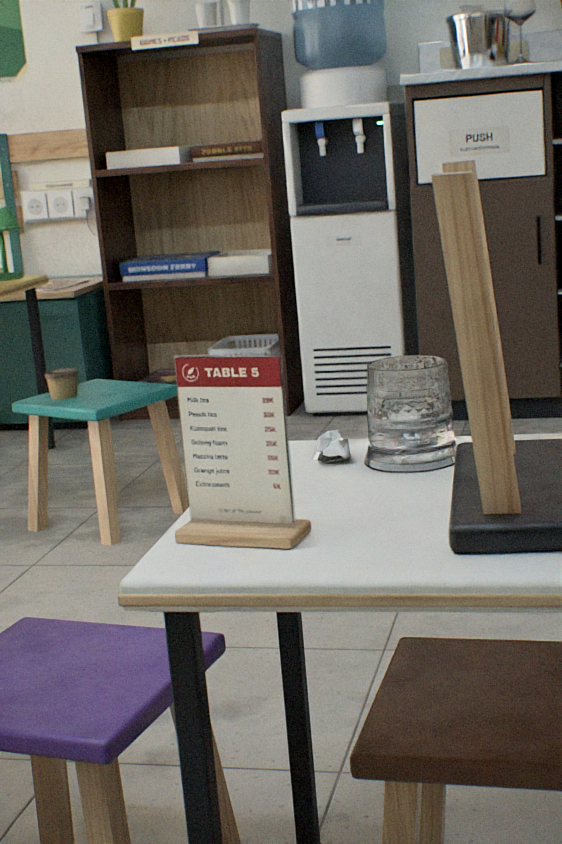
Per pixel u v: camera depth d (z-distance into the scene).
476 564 0.983
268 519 1.079
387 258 3.589
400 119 3.689
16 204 4.160
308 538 1.079
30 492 2.858
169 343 4.138
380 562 1.006
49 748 1.201
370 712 1.193
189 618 1.033
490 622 2.140
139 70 3.950
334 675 1.984
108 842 1.226
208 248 4.034
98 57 3.810
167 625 1.037
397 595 0.964
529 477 1.113
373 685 1.938
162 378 3.990
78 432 3.824
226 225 4.003
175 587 1.003
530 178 3.368
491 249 3.414
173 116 3.959
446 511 1.122
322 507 1.164
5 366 3.843
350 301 3.642
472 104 3.359
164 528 2.808
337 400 3.720
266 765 1.720
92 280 3.971
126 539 2.753
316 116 3.541
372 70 3.561
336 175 3.670
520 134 3.349
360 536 1.073
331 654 2.064
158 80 3.943
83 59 3.695
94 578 2.521
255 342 4.071
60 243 4.157
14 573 2.591
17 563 2.653
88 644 1.410
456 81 3.353
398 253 3.586
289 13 3.820
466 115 3.369
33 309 3.550
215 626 2.223
